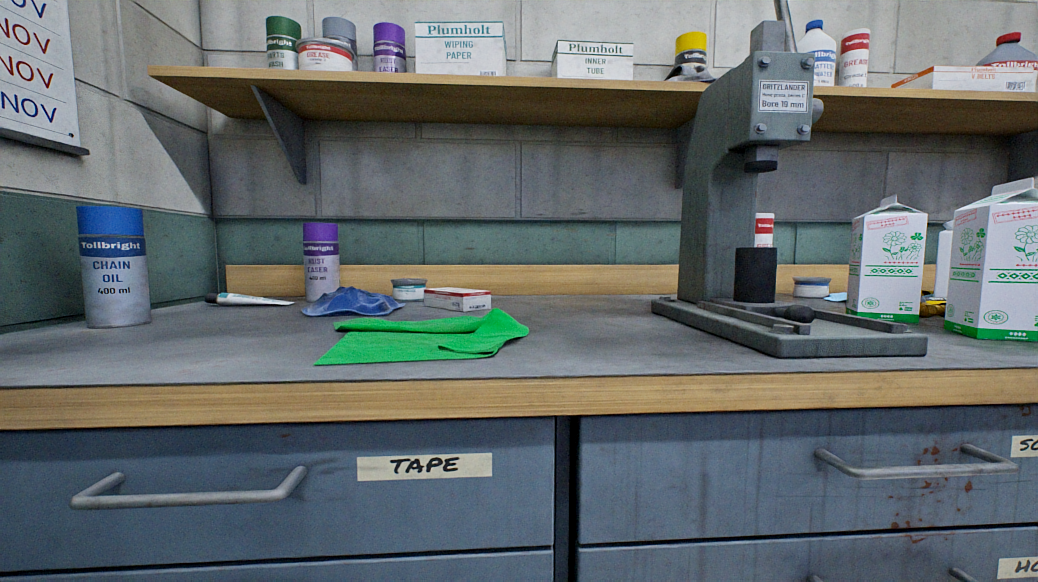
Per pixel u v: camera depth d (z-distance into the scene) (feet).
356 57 3.008
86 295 1.879
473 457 1.227
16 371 1.207
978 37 3.554
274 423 1.191
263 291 3.254
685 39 3.097
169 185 2.807
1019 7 3.556
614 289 3.449
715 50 3.409
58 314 2.084
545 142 3.388
